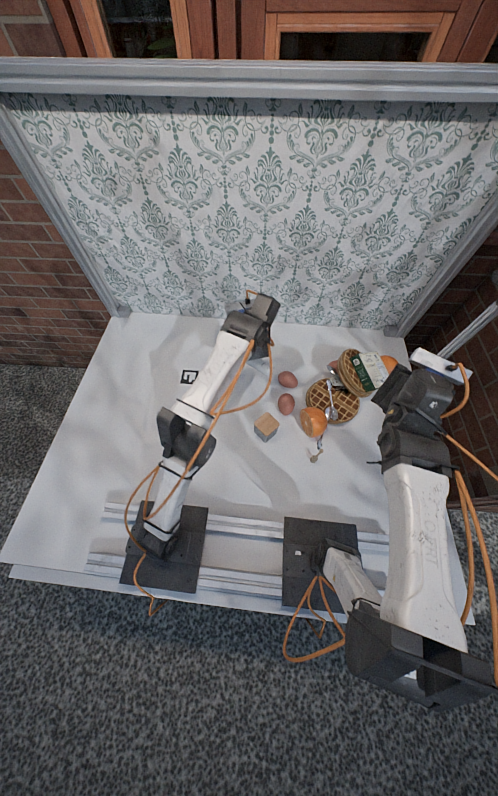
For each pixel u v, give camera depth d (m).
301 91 0.504
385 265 0.839
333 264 0.854
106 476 0.810
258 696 1.108
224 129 0.592
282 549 0.712
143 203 0.750
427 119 0.546
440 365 0.442
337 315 1.046
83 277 1.200
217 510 0.761
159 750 1.038
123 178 0.700
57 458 0.839
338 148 0.601
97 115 0.594
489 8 0.543
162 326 1.109
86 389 0.962
